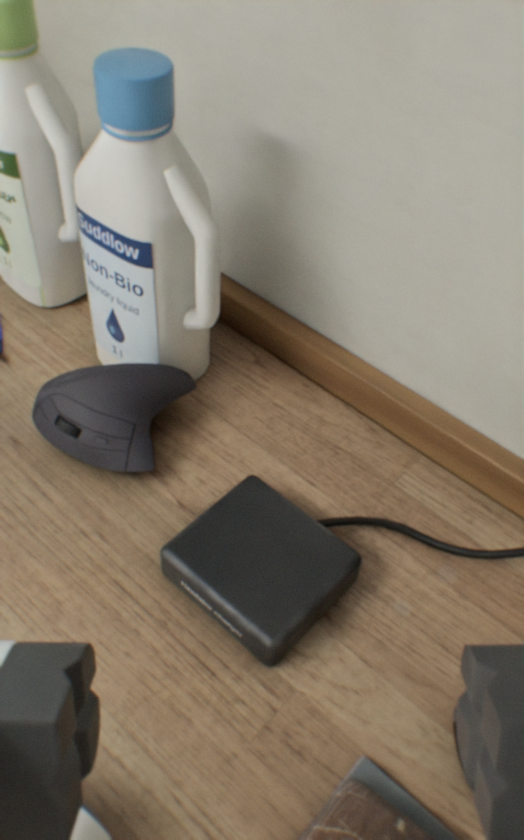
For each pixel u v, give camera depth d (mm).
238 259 649
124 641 459
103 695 436
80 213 515
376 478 560
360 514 536
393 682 453
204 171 618
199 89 572
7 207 597
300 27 481
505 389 523
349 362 601
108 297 549
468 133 440
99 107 461
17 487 532
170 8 549
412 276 526
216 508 495
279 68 510
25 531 508
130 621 468
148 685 441
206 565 465
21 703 85
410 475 564
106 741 418
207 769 412
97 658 451
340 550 479
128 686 440
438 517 539
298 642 466
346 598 489
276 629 439
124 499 531
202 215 484
